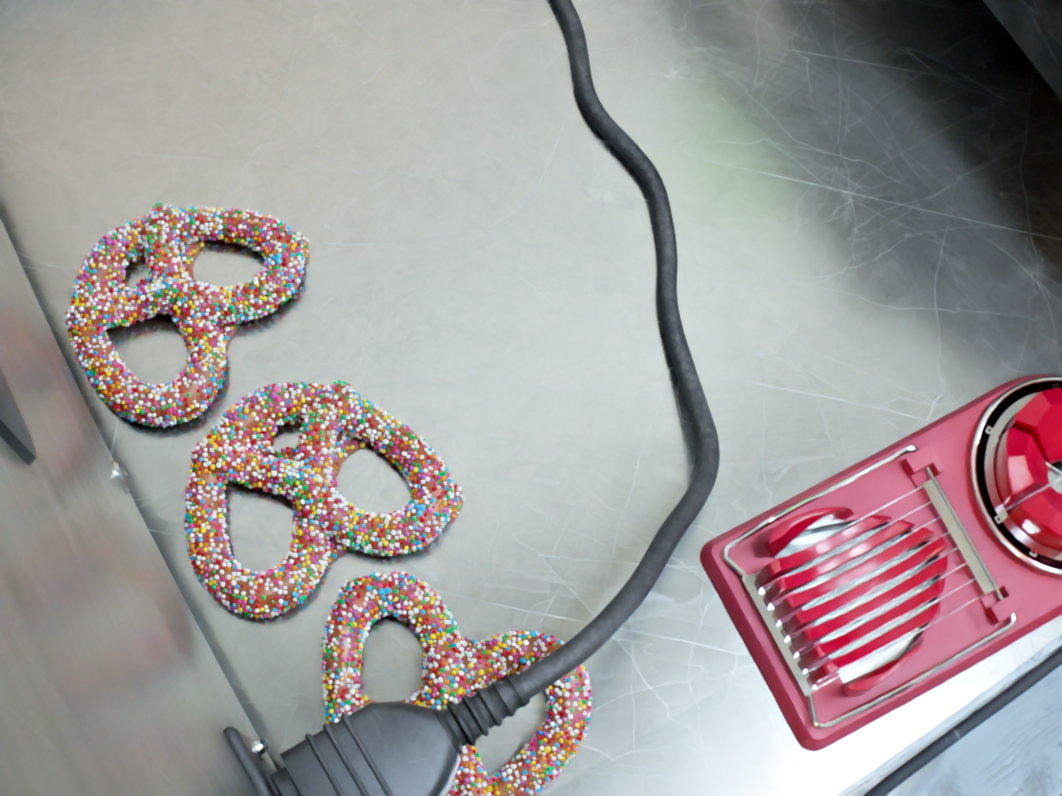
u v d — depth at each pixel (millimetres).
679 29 506
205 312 452
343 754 325
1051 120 494
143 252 468
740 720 416
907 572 433
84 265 459
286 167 484
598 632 354
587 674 416
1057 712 414
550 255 472
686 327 462
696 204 479
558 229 475
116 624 254
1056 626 426
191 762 249
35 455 251
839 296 467
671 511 406
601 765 411
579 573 433
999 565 427
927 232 476
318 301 465
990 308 466
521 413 451
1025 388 446
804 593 413
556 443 448
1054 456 437
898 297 467
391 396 453
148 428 449
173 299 450
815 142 489
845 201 480
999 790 405
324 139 488
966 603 423
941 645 418
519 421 450
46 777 144
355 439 446
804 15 509
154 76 499
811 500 431
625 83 497
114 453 446
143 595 318
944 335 462
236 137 489
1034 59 455
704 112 493
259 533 437
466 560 434
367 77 498
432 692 405
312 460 435
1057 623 426
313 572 424
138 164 485
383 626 426
